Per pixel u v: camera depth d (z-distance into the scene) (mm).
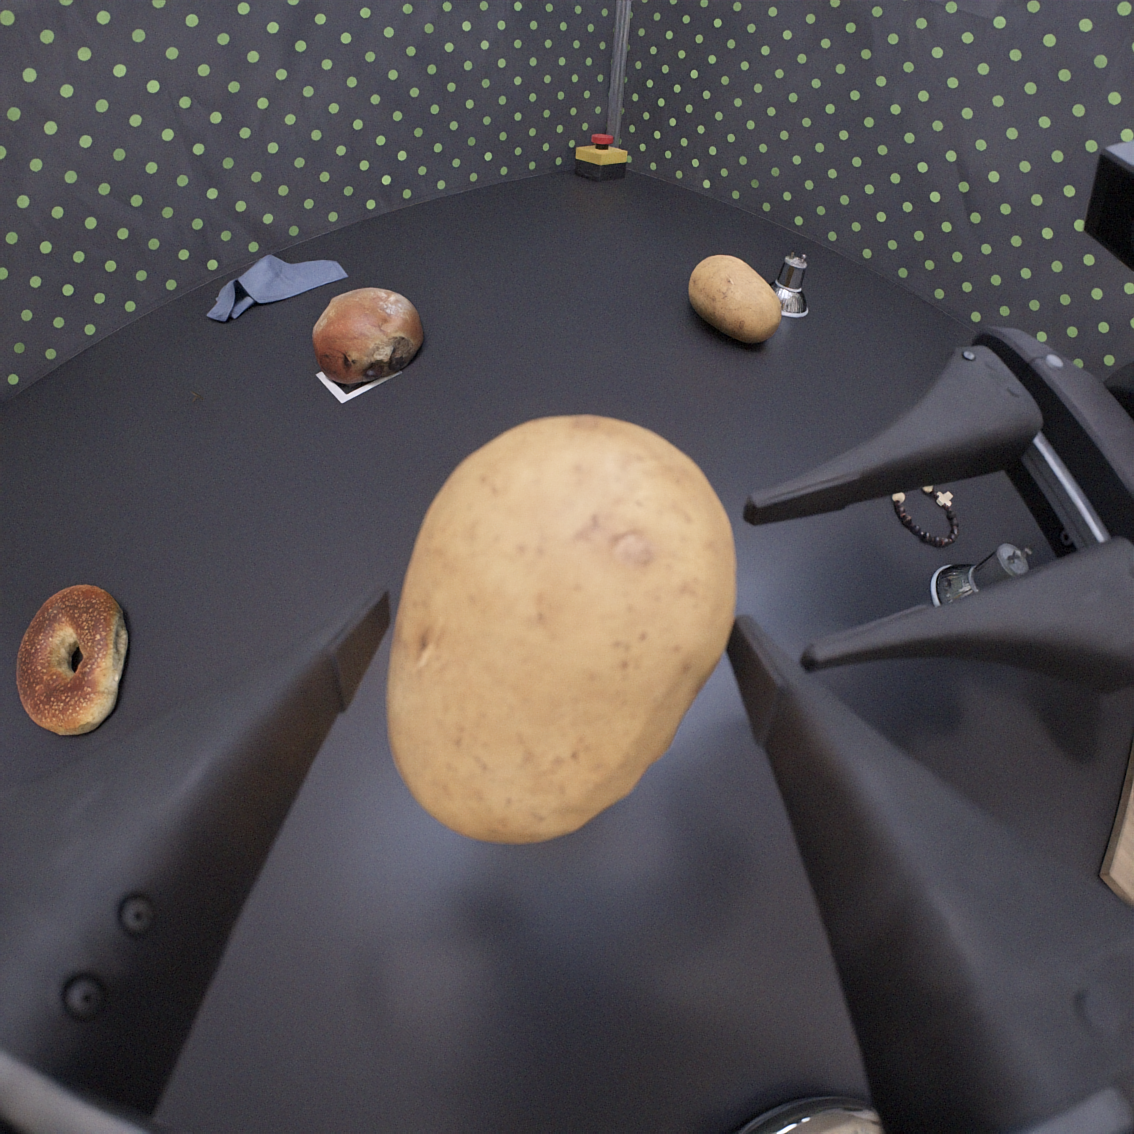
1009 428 109
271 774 60
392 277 523
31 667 215
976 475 126
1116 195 71
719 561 90
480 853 214
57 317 419
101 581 284
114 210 395
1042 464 112
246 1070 140
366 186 613
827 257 637
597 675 82
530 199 695
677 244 604
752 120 611
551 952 190
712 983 181
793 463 367
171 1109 119
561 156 786
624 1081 154
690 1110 145
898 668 273
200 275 536
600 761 90
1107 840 197
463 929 194
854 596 301
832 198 608
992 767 234
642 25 604
